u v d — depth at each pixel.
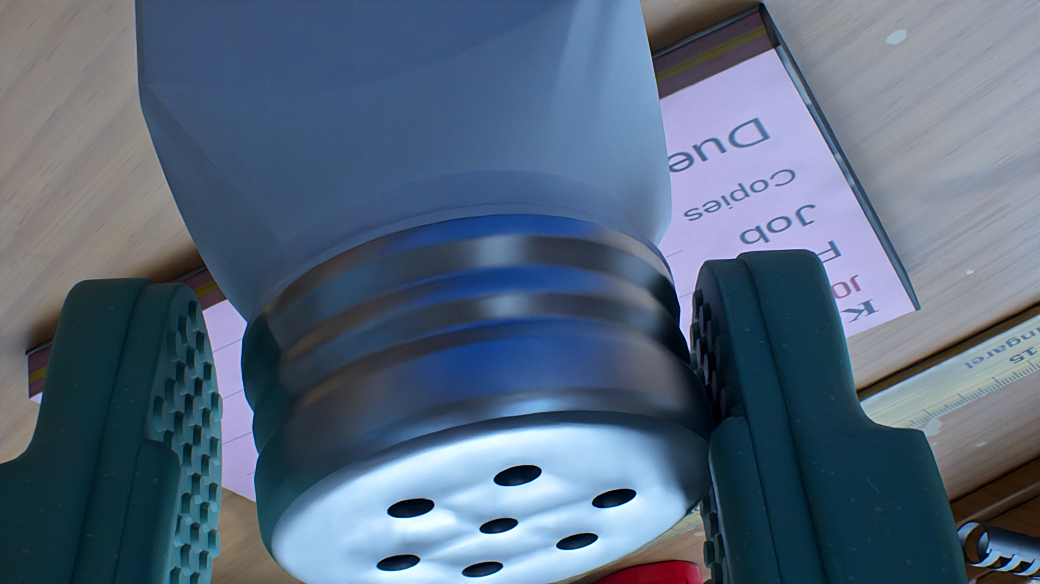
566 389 0.104
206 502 0.132
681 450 0.113
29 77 0.197
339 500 0.108
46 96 0.201
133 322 0.121
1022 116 0.256
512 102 0.117
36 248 0.232
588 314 0.111
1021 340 0.334
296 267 0.118
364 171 0.116
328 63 0.119
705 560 0.132
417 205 0.114
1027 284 0.316
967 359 0.337
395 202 0.115
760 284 0.122
